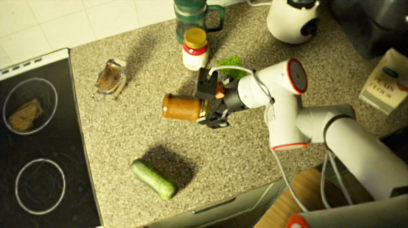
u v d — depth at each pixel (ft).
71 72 3.448
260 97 2.495
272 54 3.545
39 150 3.029
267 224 3.039
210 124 2.837
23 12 2.887
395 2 2.750
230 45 3.588
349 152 1.876
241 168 2.991
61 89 3.329
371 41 3.213
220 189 2.905
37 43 3.305
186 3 3.028
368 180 1.636
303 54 3.554
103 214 2.785
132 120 3.186
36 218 2.738
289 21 3.318
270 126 2.367
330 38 3.665
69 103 3.258
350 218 1.098
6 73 3.371
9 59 3.323
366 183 1.660
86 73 3.416
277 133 2.297
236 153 3.054
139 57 3.507
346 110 2.319
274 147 2.310
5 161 2.966
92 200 2.837
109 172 2.955
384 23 2.996
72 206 2.805
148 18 3.608
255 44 3.600
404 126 3.192
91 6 3.172
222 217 4.998
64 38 3.402
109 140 3.092
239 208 4.762
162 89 3.338
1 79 3.382
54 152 3.025
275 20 3.449
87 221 2.752
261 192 4.202
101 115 3.204
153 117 3.203
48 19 3.094
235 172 2.975
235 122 3.190
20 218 2.727
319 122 2.277
